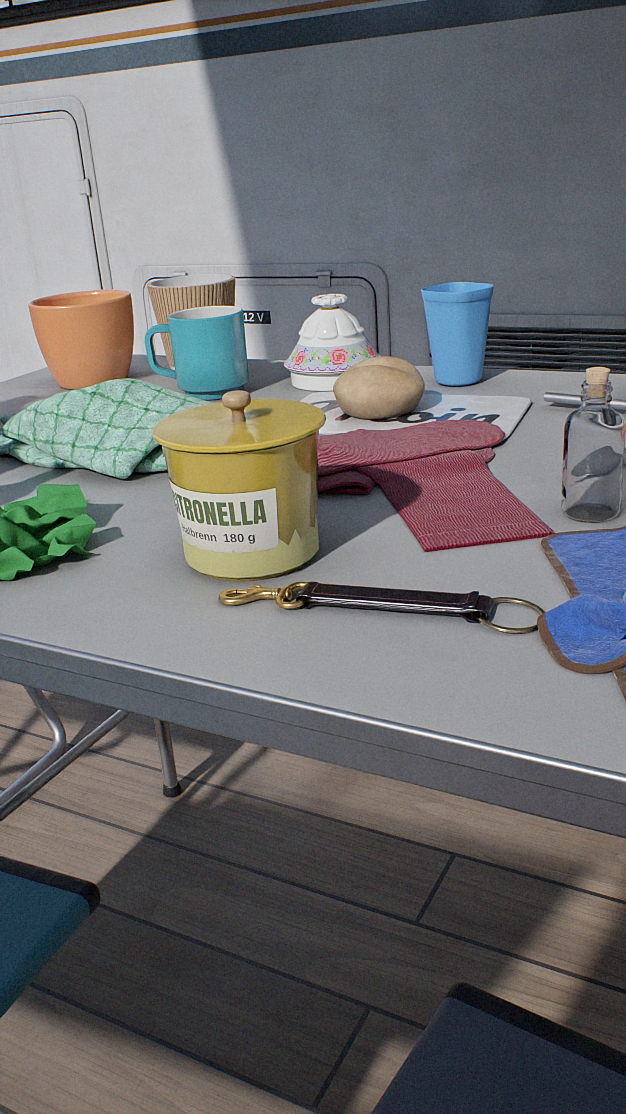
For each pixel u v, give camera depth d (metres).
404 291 2.451
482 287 1.011
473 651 0.506
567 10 2.037
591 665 0.478
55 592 0.613
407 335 2.493
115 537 0.694
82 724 1.765
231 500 0.577
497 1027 0.597
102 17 2.551
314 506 0.615
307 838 1.433
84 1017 1.165
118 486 0.799
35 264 2.972
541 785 0.448
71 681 0.581
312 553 0.622
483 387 1.010
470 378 1.013
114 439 0.811
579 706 0.451
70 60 2.646
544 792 0.448
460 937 1.236
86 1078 1.088
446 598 0.544
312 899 1.317
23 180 2.870
